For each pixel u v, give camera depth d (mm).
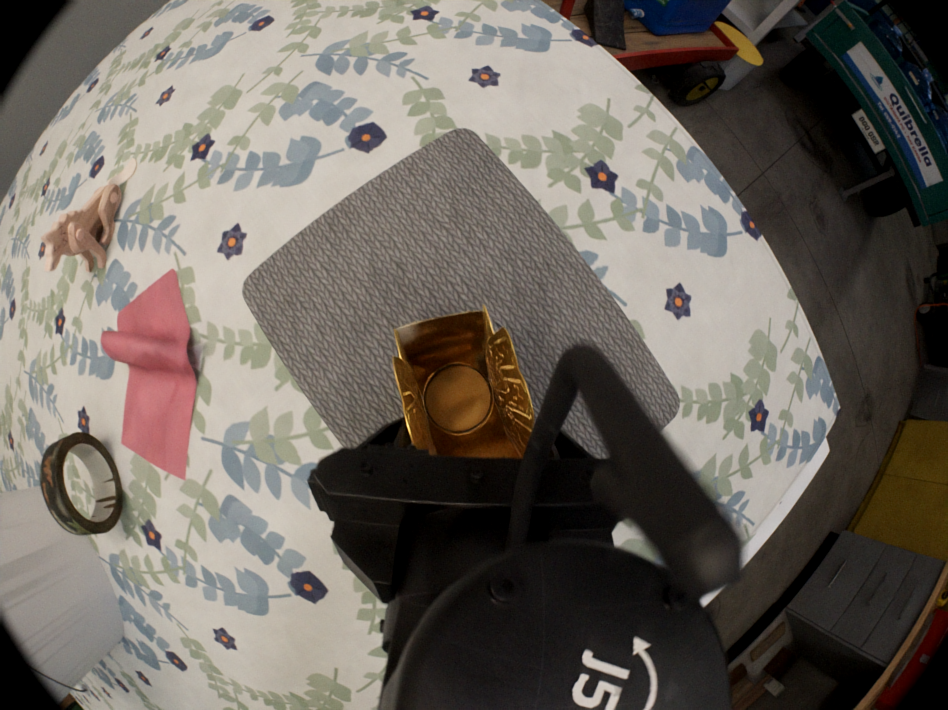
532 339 333
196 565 296
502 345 215
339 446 319
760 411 358
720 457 351
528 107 348
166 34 309
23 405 267
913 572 514
